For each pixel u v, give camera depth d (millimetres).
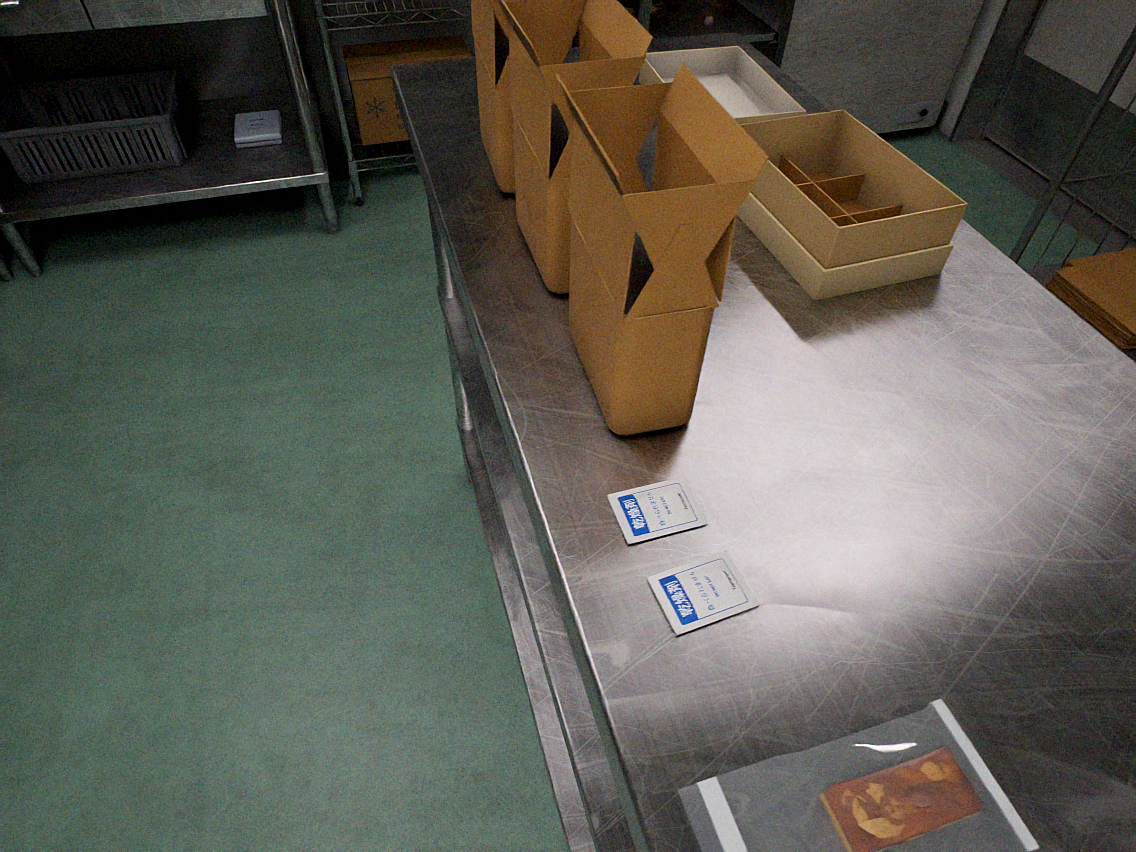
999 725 383
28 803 1120
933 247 632
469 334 1124
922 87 2520
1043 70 2407
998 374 568
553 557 450
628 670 400
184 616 1336
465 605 1361
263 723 1208
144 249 2119
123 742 1184
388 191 2362
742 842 334
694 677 398
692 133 441
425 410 1700
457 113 860
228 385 1745
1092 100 2270
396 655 1293
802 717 384
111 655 1283
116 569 1400
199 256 2100
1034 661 408
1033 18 2388
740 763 368
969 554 455
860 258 612
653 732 378
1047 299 634
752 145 390
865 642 414
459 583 1393
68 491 1524
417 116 853
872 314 616
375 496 1529
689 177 452
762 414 534
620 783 378
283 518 1487
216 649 1294
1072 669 405
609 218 427
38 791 1132
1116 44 2167
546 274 615
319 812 1119
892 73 2446
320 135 2191
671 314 439
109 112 2164
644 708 386
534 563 849
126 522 1474
